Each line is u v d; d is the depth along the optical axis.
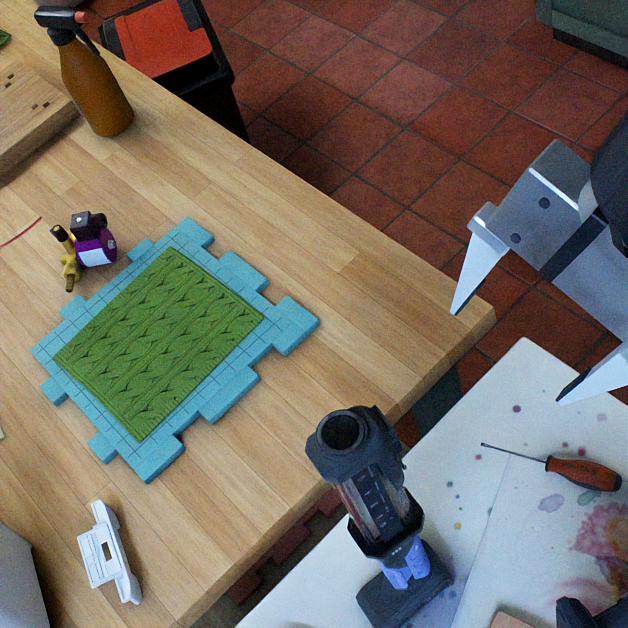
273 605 0.911
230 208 1.222
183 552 0.948
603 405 0.942
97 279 1.210
